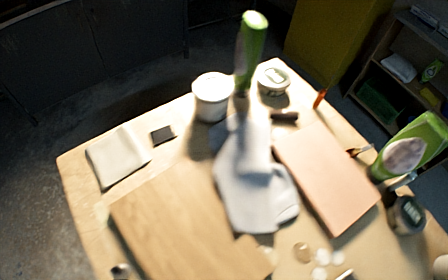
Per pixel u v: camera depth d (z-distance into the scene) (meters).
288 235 0.442
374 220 0.464
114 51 1.549
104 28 1.365
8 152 1.392
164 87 1.838
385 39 1.381
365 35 1.547
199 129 0.575
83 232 0.412
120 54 1.601
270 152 0.551
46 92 1.414
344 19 1.460
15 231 1.100
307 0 1.641
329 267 0.406
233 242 0.411
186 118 0.591
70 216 1.210
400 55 1.533
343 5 1.406
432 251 0.417
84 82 1.575
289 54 2.159
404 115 1.758
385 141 1.696
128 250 0.403
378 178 0.489
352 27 1.438
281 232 0.446
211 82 0.545
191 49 2.142
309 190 0.476
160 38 1.712
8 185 1.255
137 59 1.734
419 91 1.343
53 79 1.384
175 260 0.384
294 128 0.596
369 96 1.708
